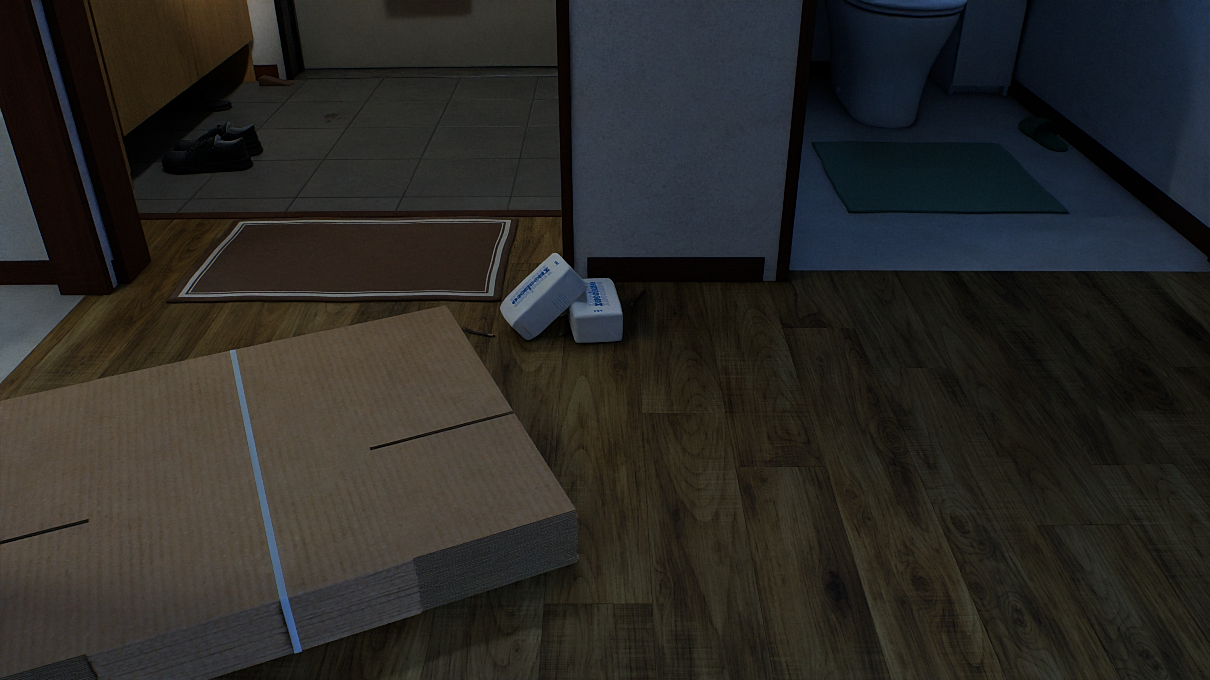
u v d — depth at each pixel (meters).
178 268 2.219
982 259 2.240
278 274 2.176
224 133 2.834
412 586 1.267
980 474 1.551
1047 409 1.708
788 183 2.018
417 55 3.688
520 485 1.375
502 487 1.372
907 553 1.395
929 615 1.290
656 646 1.249
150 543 1.271
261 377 1.625
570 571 1.369
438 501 1.346
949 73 3.380
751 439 1.638
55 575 1.217
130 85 2.591
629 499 1.505
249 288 2.118
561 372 1.825
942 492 1.513
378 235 2.356
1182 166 2.365
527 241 2.333
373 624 1.269
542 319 1.899
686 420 1.687
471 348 1.703
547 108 3.260
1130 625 1.267
